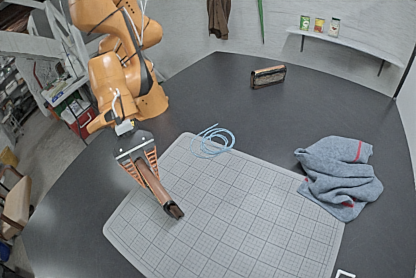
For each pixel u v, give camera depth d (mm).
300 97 788
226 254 386
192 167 544
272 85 855
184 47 1898
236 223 435
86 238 380
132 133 373
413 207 426
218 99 779
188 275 351
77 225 400
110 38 426
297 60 1489
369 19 915
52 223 387
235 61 1067
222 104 753
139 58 384
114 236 395
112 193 483
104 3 226
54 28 1132
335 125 667
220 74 945
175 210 413
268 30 1386
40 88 1937
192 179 517
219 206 464
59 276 283
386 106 783
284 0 1115
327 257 370
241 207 462
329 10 1024
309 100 774
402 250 349
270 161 558
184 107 749
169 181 512
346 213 424
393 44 942
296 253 382
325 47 1275
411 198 447
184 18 1585
